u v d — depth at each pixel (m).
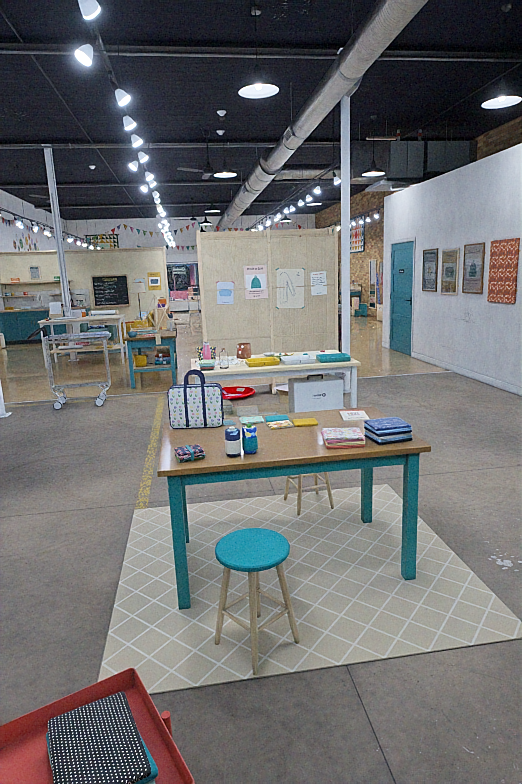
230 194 16.925
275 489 3.870
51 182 9.688
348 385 6.834
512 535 3.079
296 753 1.744
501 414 5.545
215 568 2.853
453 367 7.835
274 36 5.710
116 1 4.855
